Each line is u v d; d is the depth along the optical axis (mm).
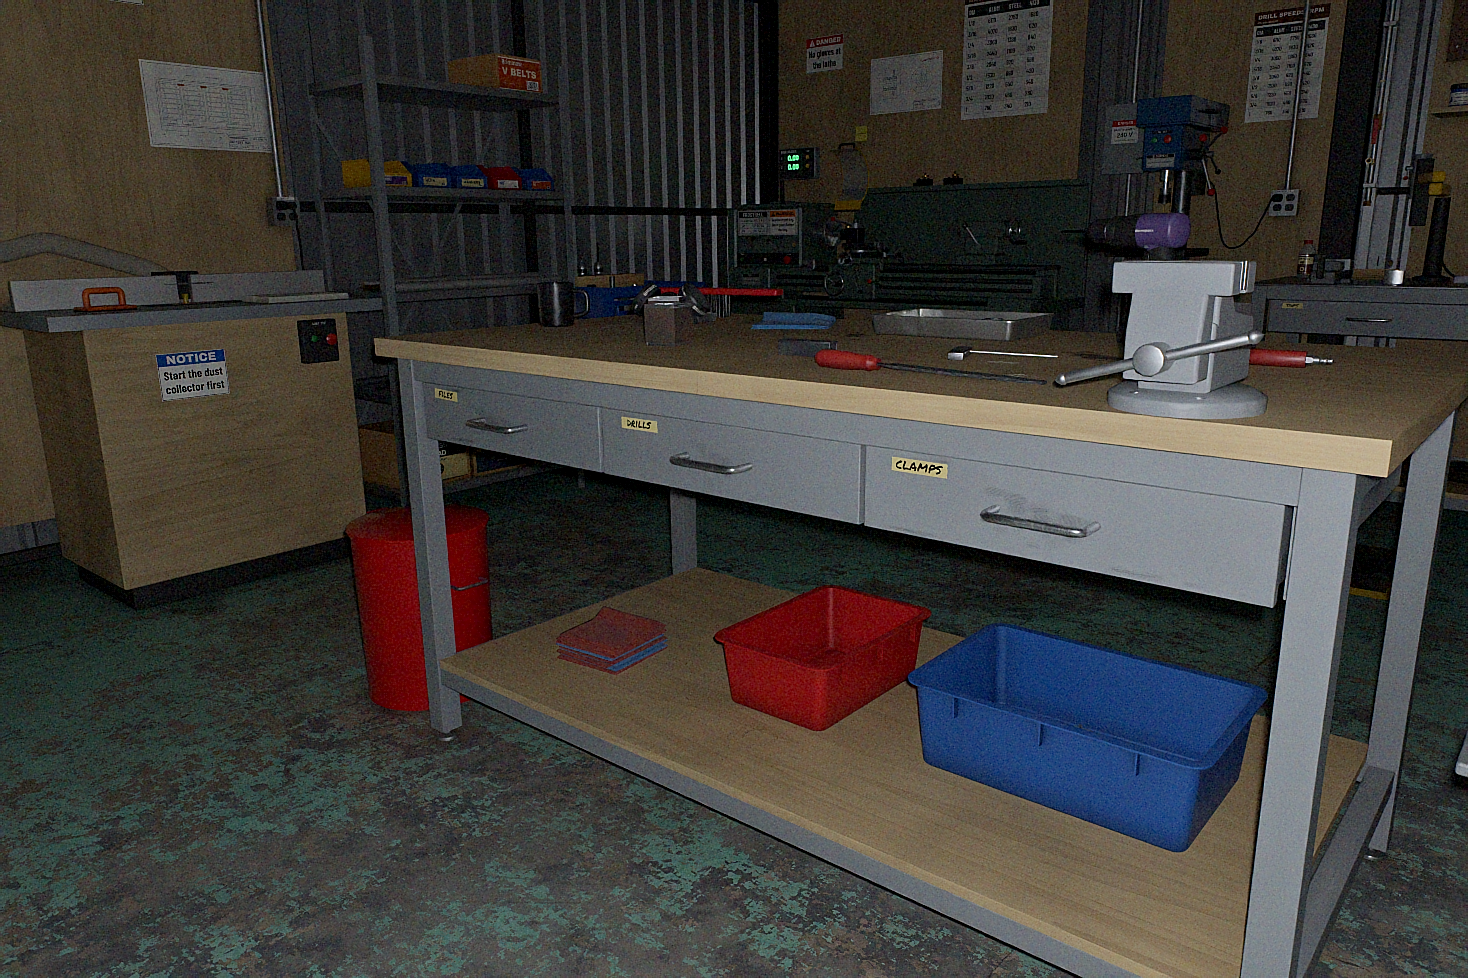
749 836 1935
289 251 3925
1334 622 1073
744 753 1835
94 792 2116
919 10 5239
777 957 1610
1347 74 4120
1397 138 4121
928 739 1769
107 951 1641
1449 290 3462
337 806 2053
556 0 4807
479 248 4684
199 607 3175
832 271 5201
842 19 5533
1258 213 4417
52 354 3109
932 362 1611
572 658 2242
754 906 1733
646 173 5383
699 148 5638
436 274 4530
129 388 3018
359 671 2692
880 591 3247
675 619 2478
